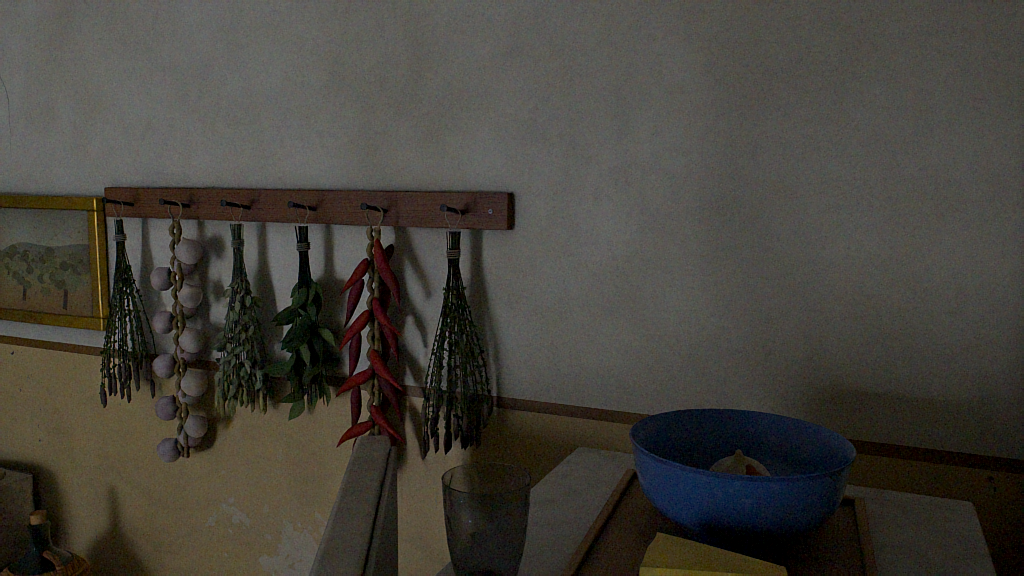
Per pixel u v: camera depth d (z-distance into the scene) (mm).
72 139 1717
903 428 1134
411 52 1375
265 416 1589
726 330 1217
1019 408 1075
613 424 1304
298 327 1440
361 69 1418
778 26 1142
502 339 1366
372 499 997
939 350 1105
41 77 1734
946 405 1109
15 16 1745
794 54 1137
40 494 1884
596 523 877
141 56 1615
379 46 1399
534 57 1290
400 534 1492
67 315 1752
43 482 1875
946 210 1084
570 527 908
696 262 1224
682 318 1241
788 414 1194
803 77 1136
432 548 1468
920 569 814
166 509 1726
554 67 1278
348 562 829
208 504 1675
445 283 1398
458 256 1320
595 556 818
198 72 1562
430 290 1411
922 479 1132
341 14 1422
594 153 1268
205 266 1608
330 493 1546
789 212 1163
